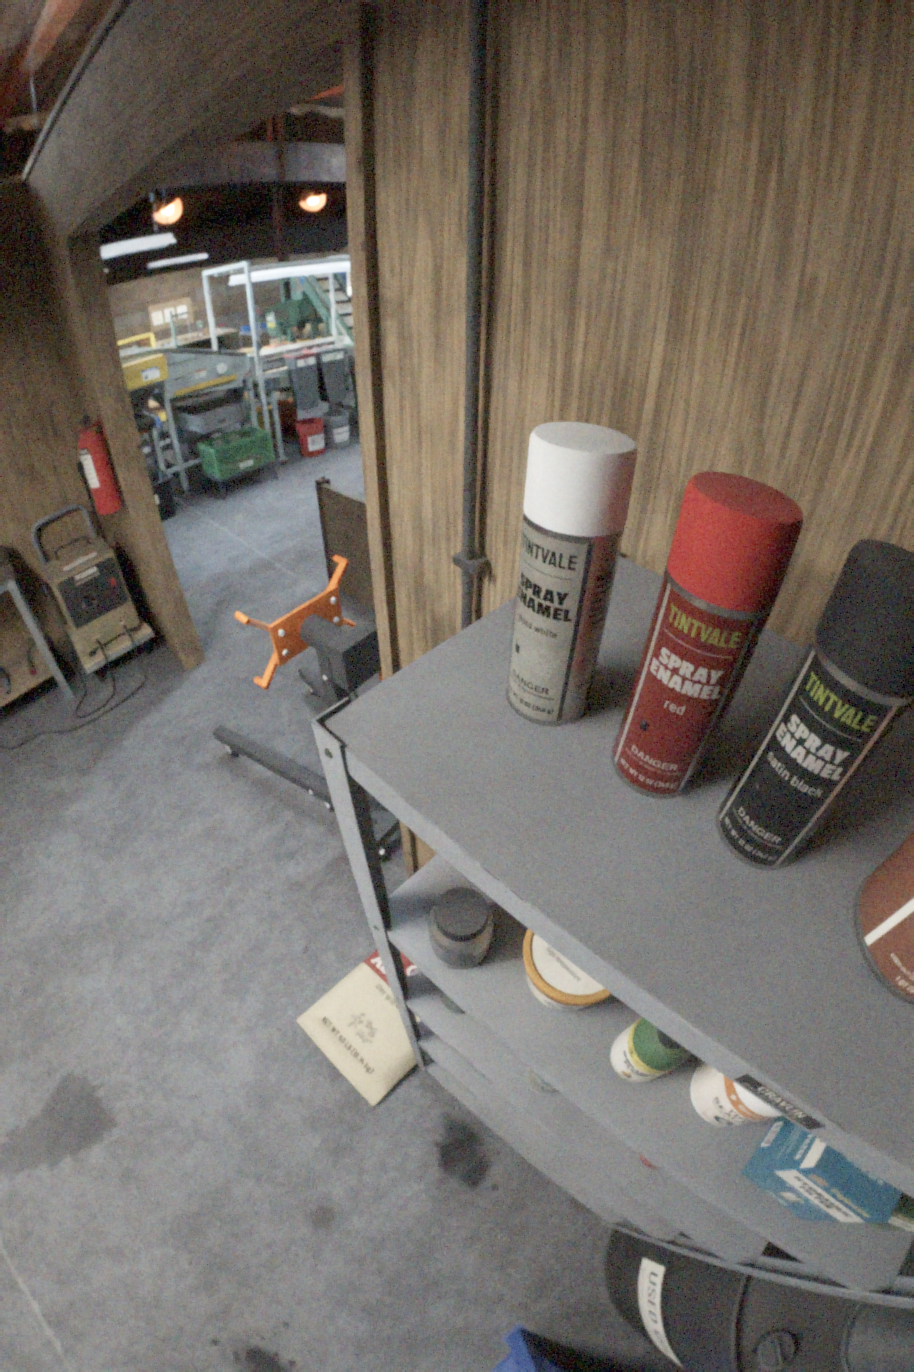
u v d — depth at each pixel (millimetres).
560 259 449
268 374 4744
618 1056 469
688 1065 489
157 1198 1102
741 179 294
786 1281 385
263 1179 1205
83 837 2069
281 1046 1535
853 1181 273
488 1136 1347
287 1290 954
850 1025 229
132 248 3300
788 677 447
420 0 318
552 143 371
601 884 309
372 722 404
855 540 400
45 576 2734
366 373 708
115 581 2590
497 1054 786
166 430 5180
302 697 2746
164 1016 1561
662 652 291
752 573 233
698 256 362
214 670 2896
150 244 3397
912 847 241
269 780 2356
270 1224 1102
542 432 286
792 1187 328
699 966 267
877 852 311
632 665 455
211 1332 814
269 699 2733
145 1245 979
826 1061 217
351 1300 951
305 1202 1167
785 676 448
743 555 229
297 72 478
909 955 224
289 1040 1553
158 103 664
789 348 356
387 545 912
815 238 286
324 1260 1037
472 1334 884
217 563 3771
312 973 1735
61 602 2401
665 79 269
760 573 233
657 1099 465
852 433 356
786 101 226
